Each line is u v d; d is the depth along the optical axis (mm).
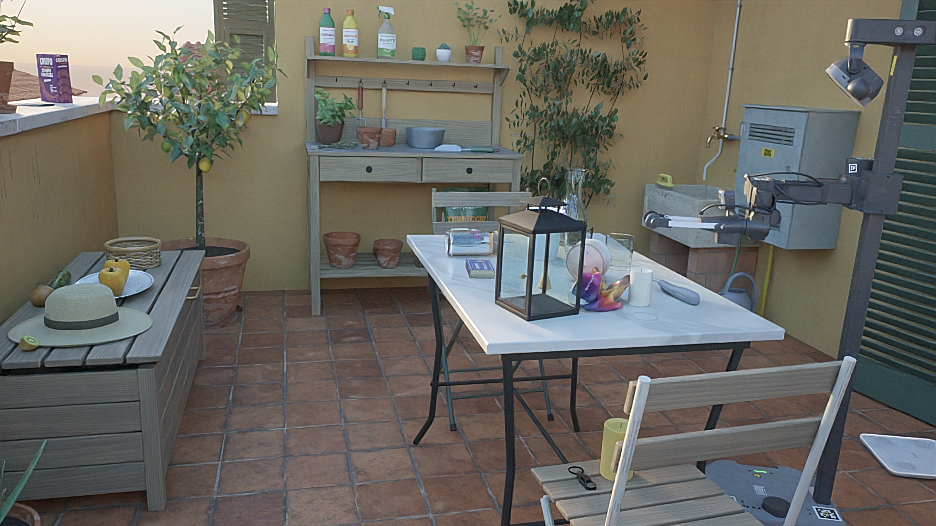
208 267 3425
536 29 4202
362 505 2167
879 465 2536
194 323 2883
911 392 2907
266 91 3433
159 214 3967
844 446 2661
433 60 4107
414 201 4289
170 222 3992
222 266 3463
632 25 4274
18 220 2472
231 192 4028
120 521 2041
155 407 2014
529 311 1565
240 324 3644
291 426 2628
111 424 2001
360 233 4261
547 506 1482
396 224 4299
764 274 4045
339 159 3636
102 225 3599
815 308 3659
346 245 3858
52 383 1935
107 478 2037
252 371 3087
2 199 2337
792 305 3825
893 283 2968
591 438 2636
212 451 2433
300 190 4115
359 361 3244
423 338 3563
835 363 1195
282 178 4075
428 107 4168
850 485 2398
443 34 4084
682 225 1800
